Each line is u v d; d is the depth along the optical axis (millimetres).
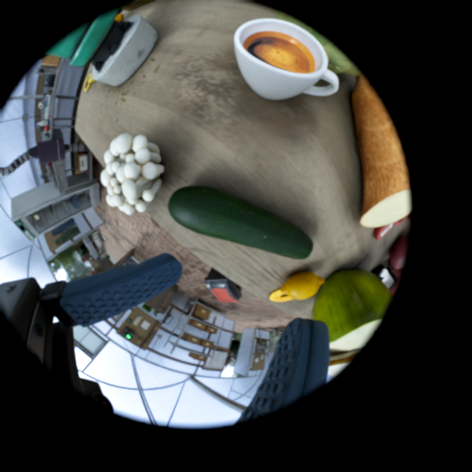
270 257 132
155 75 76
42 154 377
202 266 1513
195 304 1993
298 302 146
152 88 89
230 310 2035
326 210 74
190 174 129
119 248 2910
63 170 857
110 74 58
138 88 92
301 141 64
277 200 100
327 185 65
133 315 1458
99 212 2476
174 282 50
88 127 170
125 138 75
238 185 113
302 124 55
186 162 124
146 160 88
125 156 94
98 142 175
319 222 83
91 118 152
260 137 82
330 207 70
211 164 115
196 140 108
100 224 2426
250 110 72
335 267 81
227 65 51
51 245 1134
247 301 1574
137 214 1593
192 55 51
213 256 175
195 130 103
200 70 62
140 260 2471
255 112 71
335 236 74
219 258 172
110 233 2715
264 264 142
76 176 1445
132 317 1414
